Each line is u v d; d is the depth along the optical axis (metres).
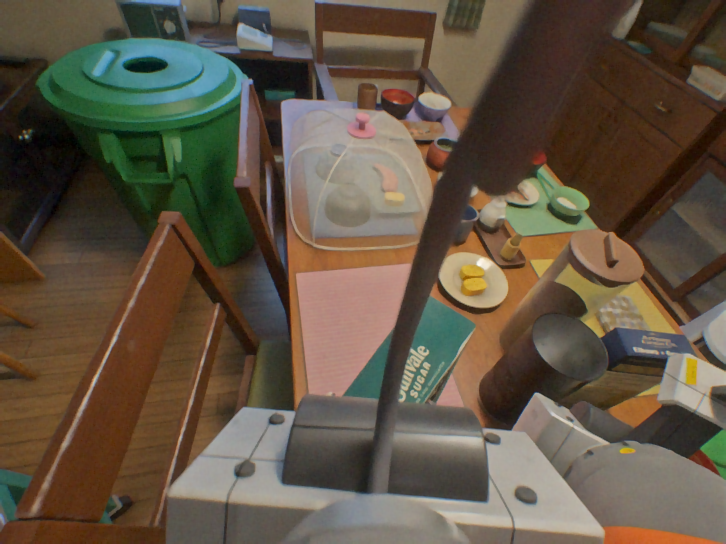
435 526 0.082
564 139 2.212
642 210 1.839
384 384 0.092
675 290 1.660
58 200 1.683
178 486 0.092
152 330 0.480
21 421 1.091
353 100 2.035
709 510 0.136
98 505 0.375
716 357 0.919
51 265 1.454
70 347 1.253
